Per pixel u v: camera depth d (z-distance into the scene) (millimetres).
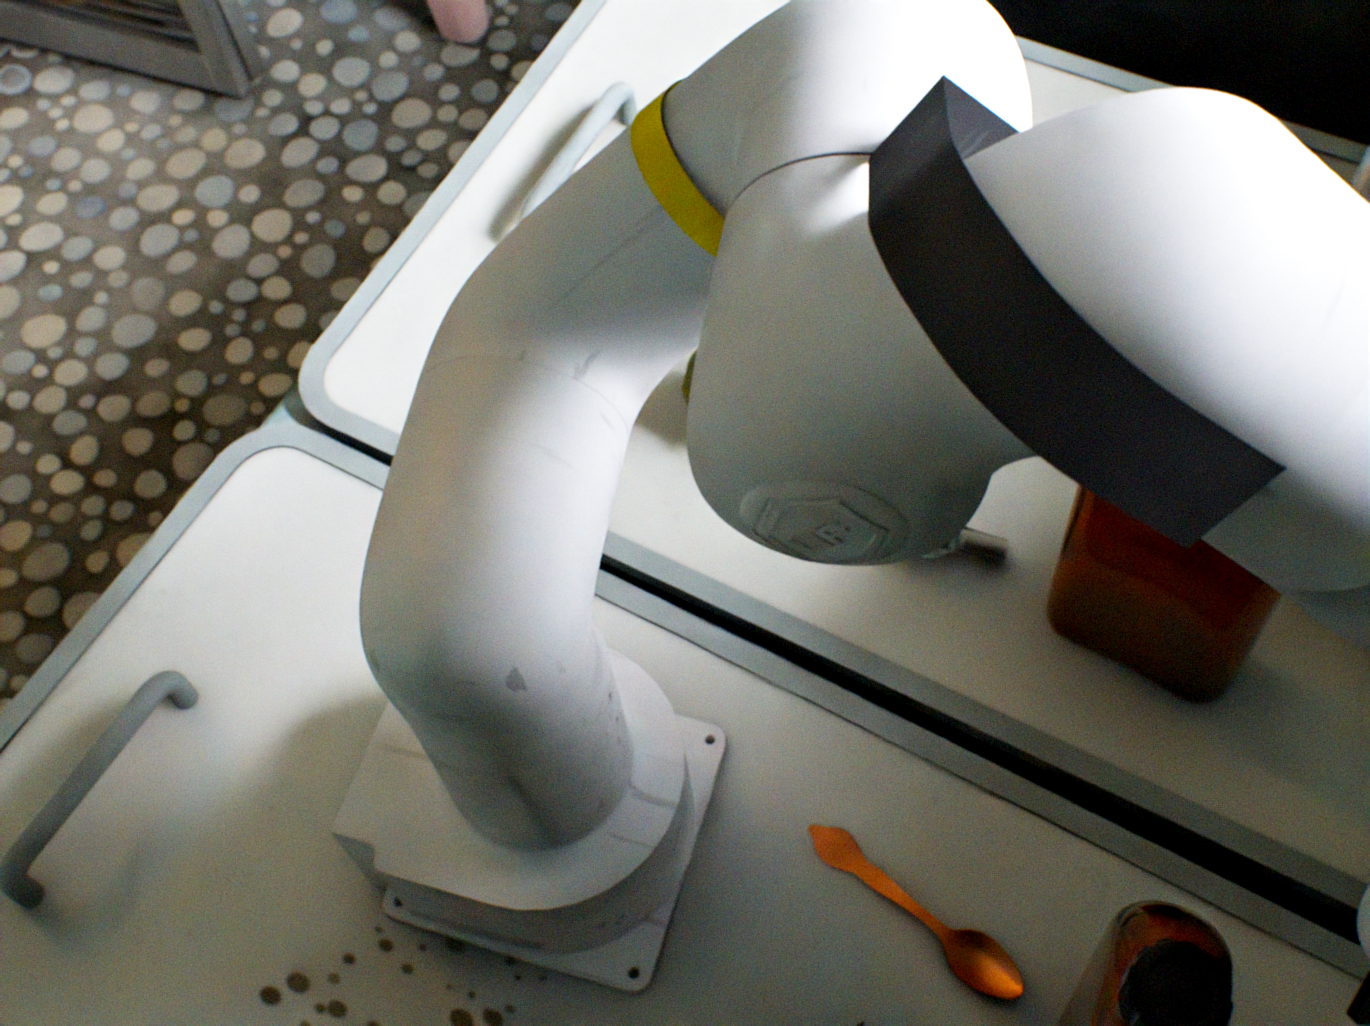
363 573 558
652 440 887
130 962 763
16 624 1573
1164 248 320
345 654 834
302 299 1751
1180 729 787
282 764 806
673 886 754
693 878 764
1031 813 770
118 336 1736
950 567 837
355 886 773
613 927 730
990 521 849
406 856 700
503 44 1916
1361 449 348
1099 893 750
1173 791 772
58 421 1687
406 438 574
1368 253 339
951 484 386
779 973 741
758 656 816
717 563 846
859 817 774
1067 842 763
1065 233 328
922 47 425
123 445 1668
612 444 585
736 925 753
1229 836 758
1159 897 748
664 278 543
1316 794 768
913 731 792
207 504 883
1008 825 768
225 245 1790
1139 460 340
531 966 749
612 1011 737
